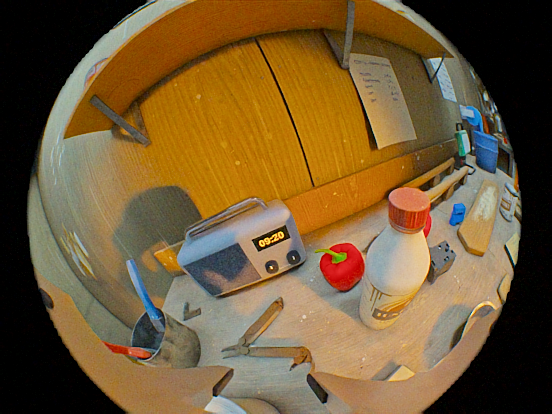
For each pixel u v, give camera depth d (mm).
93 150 222
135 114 222
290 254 289
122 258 426
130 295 550
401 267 90
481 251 85
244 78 252
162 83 213
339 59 224
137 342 148
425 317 117
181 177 338
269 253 288
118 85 106
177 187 347
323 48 216
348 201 402
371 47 194
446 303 104
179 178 338
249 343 210
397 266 93
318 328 202
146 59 102
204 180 351
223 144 319
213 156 328
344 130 331
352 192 390
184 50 147
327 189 378
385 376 80
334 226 411
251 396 114
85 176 245
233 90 263
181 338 186
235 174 356
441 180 336
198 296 353
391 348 115
